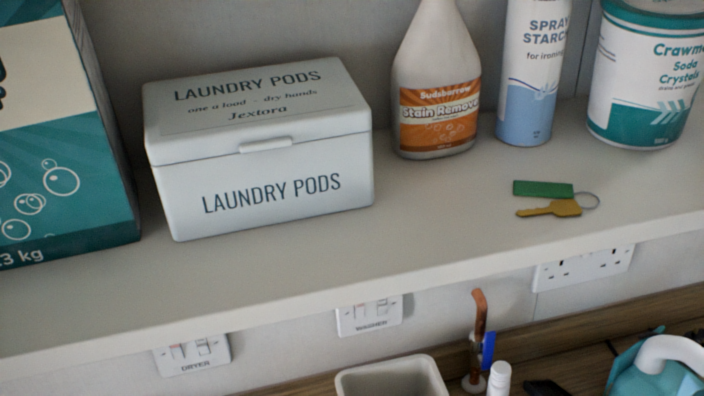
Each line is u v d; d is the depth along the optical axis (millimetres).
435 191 580
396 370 835
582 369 955
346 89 531
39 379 744
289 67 563
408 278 503
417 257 512
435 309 865
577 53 677
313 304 491
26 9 401
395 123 602
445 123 594
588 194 573
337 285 490
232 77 550
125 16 530
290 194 531
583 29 661
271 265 508
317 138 506
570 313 954
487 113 686
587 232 533
